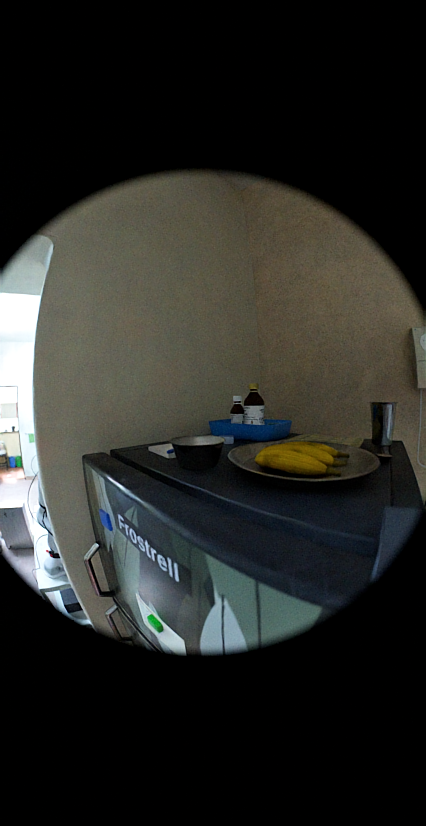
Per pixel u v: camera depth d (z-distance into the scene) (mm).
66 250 400
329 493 205
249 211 939
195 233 705
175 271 648
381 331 603
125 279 528
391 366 592
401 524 107
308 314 811
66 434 446
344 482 204
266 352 977
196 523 173
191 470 317
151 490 246
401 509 127
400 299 522
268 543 138
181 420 684
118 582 341
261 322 982
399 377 573
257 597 110
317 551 120
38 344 391
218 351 803
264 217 880
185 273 679
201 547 148
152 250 579
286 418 923
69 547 429
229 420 707
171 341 649
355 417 706
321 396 804
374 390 647
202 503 212
